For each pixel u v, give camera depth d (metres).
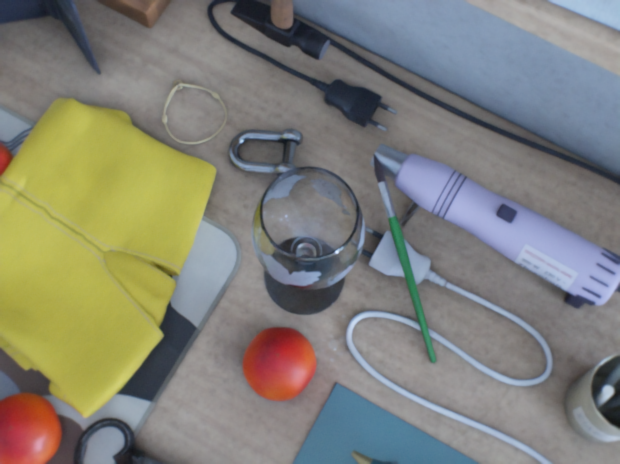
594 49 0.417
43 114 0.804
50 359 0.706
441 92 0.825
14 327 0.711
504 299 0.757
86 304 0.732
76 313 0.730
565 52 0.699
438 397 0.726
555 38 0.424
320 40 0.770
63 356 0.712
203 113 0.810
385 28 0.797
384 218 0.779
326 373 0.730
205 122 0.807
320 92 0.821
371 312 0.744
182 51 0.832
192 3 0.850
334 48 0.838
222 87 0.820
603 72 0.696
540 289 0.761
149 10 0.817
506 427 0.719
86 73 0.820
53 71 0.820
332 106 0.816
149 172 0.763
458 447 0.712
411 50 0.806
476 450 0.712
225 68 0.827
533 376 0.735
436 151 0.804
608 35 0.412
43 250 0.738
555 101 0.759
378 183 0.737
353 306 0.751
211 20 0.839
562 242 0.705
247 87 0.820
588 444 0.717
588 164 0.799
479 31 0.732
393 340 0.741
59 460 0.697
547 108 0.774
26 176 0.741
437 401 0.725
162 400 0.718
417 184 0.727
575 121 0.769
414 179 0.727
